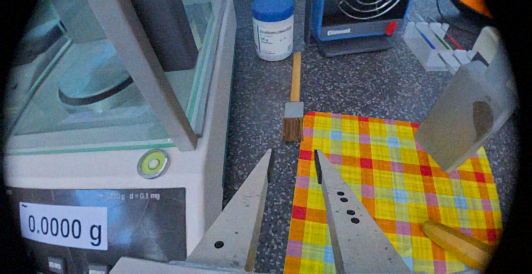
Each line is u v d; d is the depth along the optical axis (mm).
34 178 152
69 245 139
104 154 160
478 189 191
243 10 437
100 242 138
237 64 333
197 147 157
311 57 329
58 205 145
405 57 317
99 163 155
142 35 93
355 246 78
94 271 132
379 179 208
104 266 133
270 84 301
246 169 229
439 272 156
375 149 227
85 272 135
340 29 296
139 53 93
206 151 158
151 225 139
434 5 417
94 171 152
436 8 409
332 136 241
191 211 141
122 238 138
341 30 297
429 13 396
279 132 253
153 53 102
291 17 292
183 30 102
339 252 78
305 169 220
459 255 150
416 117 251
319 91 286
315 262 172
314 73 308
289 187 214
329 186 115
